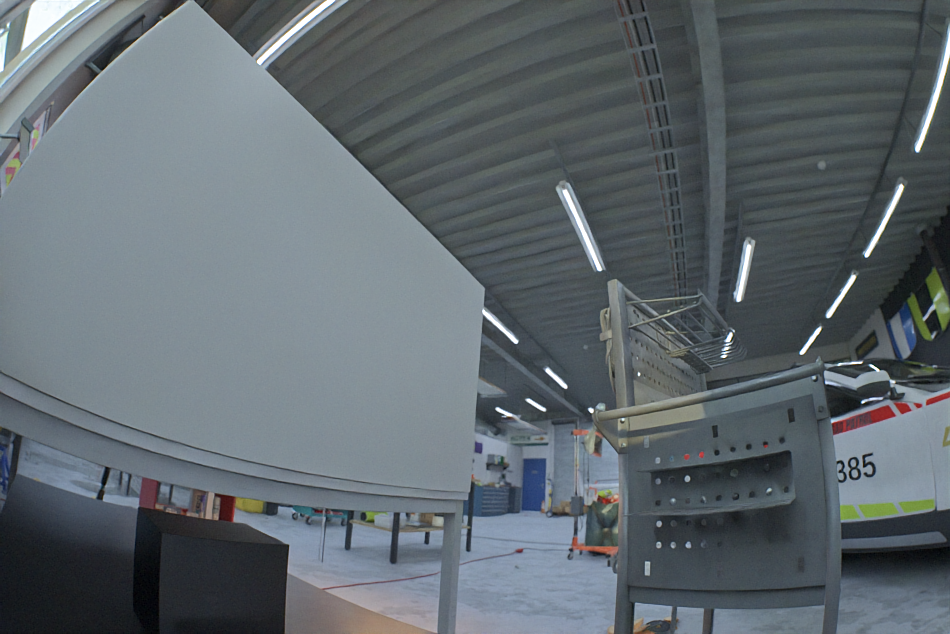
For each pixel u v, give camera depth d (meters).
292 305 0.678
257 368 0.586
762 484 0.500
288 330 0.661
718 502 0.546
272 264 0.644
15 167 0.831
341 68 2.711
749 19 1.958
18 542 0.347
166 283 0.447
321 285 0.753
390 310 0.949
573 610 1.742
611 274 5.439
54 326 0.275
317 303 0.737
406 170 3.869
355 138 3.373
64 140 0.273
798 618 1.012
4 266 0.204
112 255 0.364
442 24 2.338
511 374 9.871
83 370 0.310
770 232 4.207
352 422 0.770
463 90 2.899
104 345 0.345
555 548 4.166
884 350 5.299
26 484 0.709
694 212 4.040
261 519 3.493
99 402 0.325
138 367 0.390
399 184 4.014
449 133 3.412
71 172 0.292
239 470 0.516
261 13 2.092
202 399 0.480
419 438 0.966
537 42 2.510
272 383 0.610
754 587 0.433
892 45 1.550
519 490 12.066
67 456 2.447
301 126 0.729
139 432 0.376
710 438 0.605
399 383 0.935
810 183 3.242
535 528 6.714
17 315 0.223
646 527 0.628
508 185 3.991
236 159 0.577
